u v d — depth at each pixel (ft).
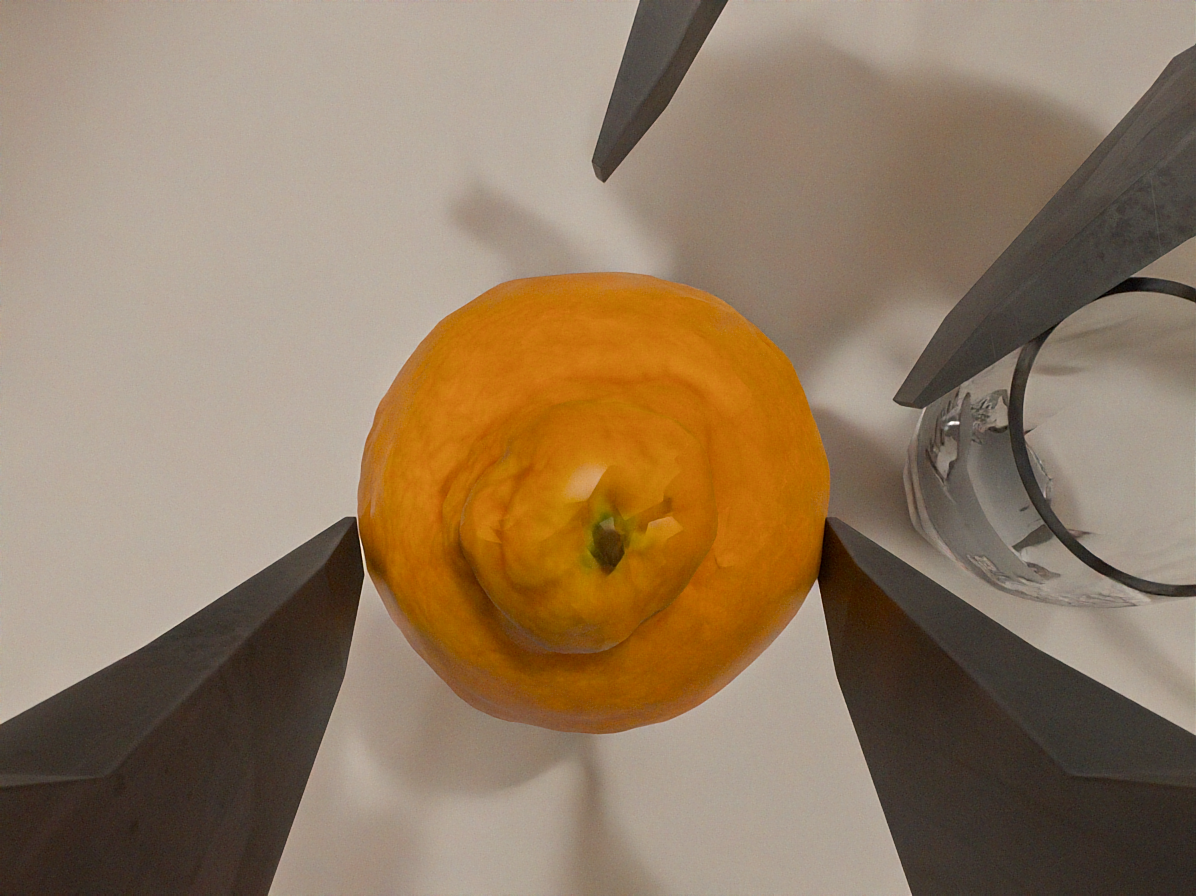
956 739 0.291
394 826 0.823
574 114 0.973
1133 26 1.055
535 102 0.972
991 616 0.905
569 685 0.353
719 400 0.346
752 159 0.980
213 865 0.287
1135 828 0.210
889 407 0.938
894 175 0.990
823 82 1.005
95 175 0.918
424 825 0.825
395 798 0.827
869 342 0.950
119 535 0.852
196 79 0.947
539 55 0.984
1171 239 0.351
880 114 1.004
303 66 0.959
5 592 0.834
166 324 0.894
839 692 0.878
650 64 0.367
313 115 0.949
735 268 0.954
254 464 0.875
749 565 0.351
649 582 0.304
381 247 0.927
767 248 0.961
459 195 0.945
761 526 0.353
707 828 0.844
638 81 0.369
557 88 0.978
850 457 0.924
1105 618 0.914
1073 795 0.233
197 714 0.272
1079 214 0.378
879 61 1.017
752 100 0.994
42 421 0.866
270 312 0.905
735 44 1.006
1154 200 0.349
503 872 0.823
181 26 0.957
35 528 0.847
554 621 0.298
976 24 1.037
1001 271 0.410
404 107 0.959
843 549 0.379
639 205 0.959
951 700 0.293
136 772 0.243
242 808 0.304
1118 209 0.352
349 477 0.880
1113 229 0.354
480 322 0.380
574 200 0.954
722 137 0.982
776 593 0.370
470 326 0.380
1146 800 0.206
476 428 0.346
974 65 1.026
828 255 0.965
